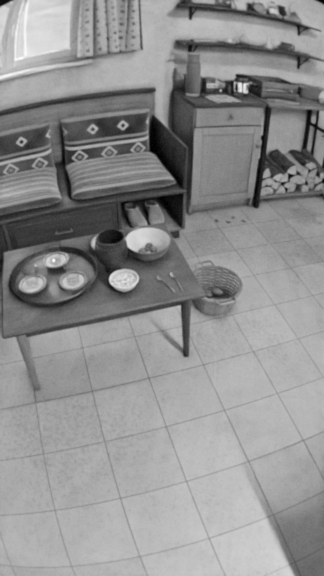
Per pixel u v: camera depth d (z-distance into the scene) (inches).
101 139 92.82
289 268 89.68
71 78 85.10
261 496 51.19
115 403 63.28
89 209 83.16
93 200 83.52
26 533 45.33
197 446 57.72
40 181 83.22
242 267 89.57
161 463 55.57
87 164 89.32
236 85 89.80
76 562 42.72
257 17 82.91
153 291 59.70
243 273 88.00
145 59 87.14
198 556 44.35
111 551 44.70
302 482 52.38
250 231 100.61
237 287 84.51
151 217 94.57
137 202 103.79
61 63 80.66
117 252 58.46
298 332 75.05
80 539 45.78
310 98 98.11
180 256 66.11
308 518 47.61
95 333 74.46
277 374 67.72
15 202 78.16
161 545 45.76
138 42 79.79
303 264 90.95
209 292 80.93
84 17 67.50
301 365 69.10
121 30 76.75
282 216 106.83
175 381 66.73
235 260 91.43
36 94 84.94
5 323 54.36
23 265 63.55
